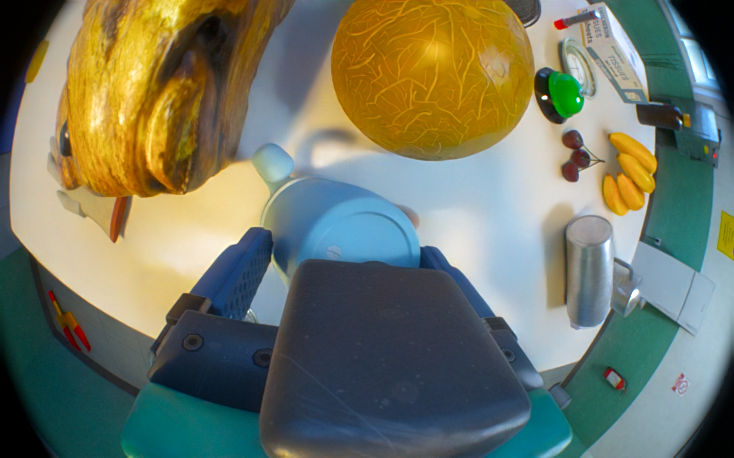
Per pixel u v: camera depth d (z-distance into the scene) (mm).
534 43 177
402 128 128
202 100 78
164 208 171
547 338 350
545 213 251
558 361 411
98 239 156
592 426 1445
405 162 202
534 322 318
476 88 93
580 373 2079
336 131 183
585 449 1298
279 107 168
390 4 80
